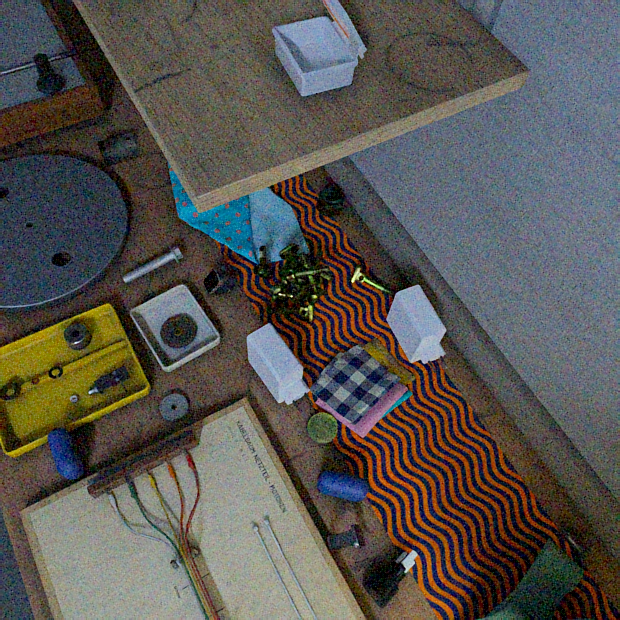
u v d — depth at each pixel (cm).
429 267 84.5
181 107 47.4
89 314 82.5
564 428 73.1
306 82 47.6
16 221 88.9
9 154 97.9
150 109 47.1
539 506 74.5
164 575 66.4
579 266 59.1
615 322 58.0
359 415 76.4
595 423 67.3
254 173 44.4
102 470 71.7
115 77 108.6
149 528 68.8
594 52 47.6
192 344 82.4
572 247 58.9
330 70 47.3
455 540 71.8
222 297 86.8
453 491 74.7
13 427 75.2
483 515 73.5
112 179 96.6
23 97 94.7
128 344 79.9
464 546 71.5
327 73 47.4
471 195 70.0
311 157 46.2
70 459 69.5
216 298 86.7
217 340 81.4
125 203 92.0
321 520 72.1
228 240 90.8
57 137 100.4
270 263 90.2
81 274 85.0
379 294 88.6
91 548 67.3
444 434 78.4
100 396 77.9
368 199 90.5
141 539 68.1
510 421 80.0
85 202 91.5
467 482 75.4
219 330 84.1
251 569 67.3
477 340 79.3
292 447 76.4
